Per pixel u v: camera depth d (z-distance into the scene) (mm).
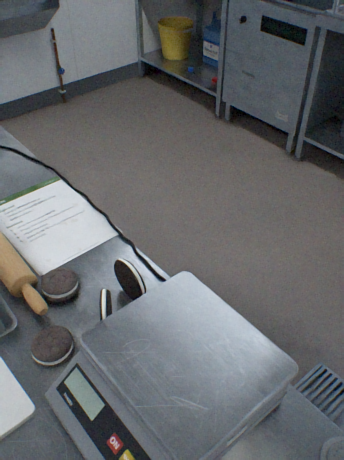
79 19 3290
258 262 2222
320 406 1673
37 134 3148
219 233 2381
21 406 727
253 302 2036
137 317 737
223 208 2536
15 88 3246
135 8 3498
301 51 2512
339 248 2294
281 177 2757
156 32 3781
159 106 3457
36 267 970
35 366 794
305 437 701
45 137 3118
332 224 2432
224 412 618
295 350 1850
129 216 2486
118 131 3176
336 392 1714
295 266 2201
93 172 2802
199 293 775
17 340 834
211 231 2393
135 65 3808
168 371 664
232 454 682
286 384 658
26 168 1252
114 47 3597
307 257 2247
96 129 3198
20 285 882
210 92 3245
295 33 2490
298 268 2191
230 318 735
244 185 2697
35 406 739
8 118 3322
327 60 2617
